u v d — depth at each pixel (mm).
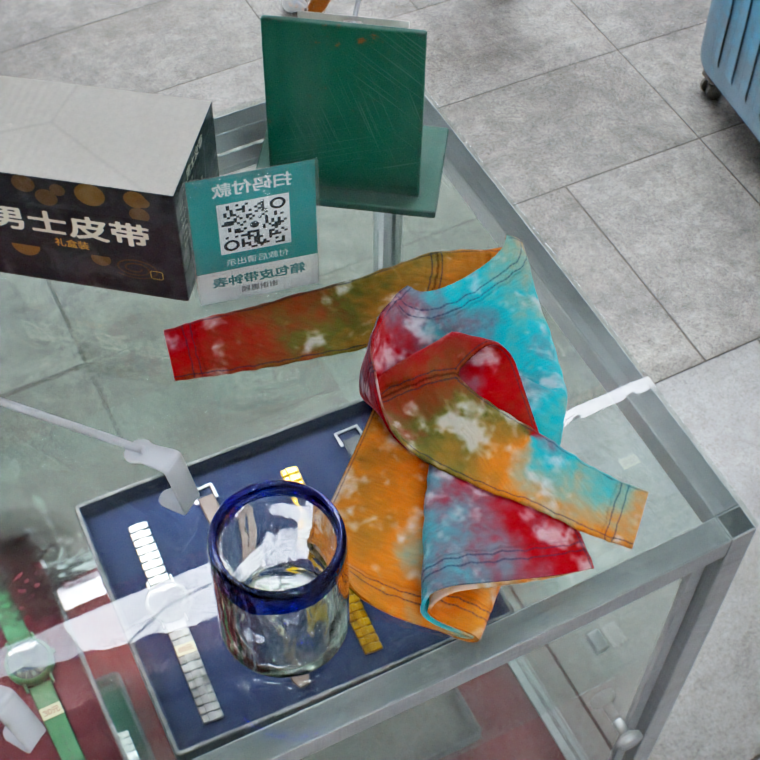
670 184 2484
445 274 1062
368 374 960
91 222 996
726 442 2148
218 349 1014
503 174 2492
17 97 1018
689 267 2365
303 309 1033
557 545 918
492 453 947
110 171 970
